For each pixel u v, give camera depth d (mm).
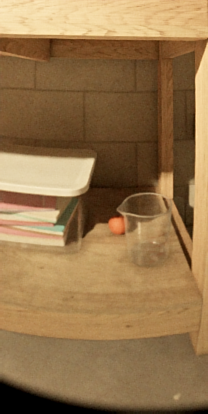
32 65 910
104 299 310
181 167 913
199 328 293
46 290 312
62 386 175
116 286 350
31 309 264
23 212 478
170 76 877
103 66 948
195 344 290
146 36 389
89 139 889
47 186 447
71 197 602
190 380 208
